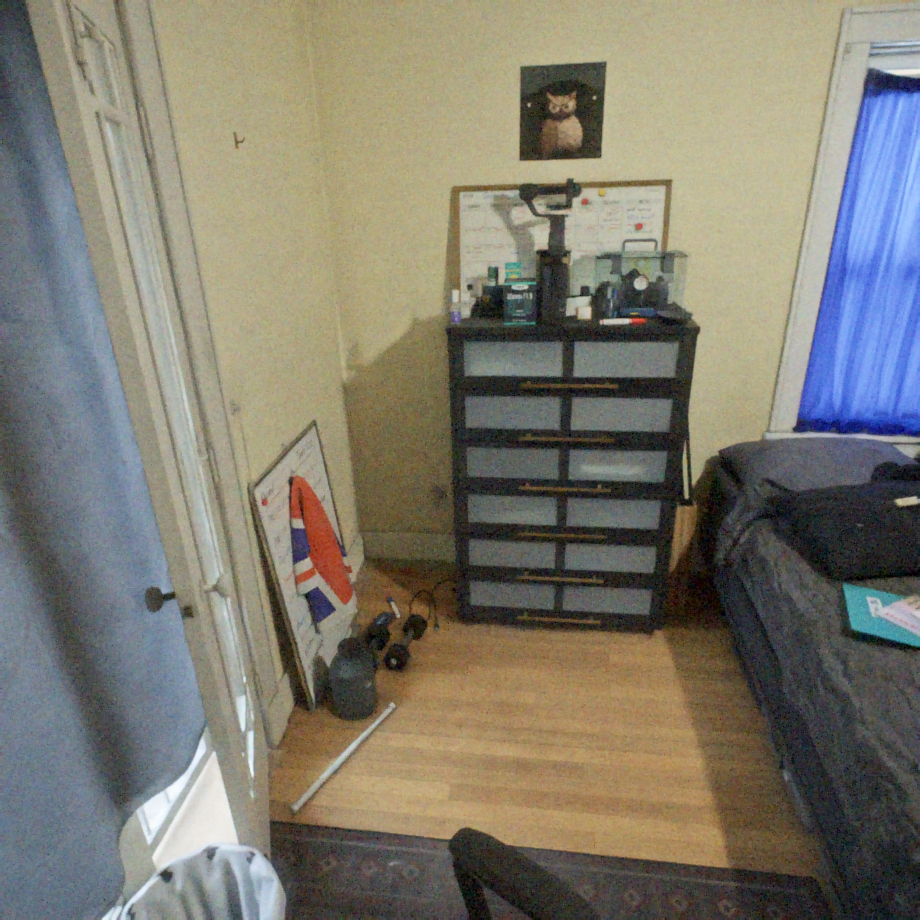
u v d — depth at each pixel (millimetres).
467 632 2567
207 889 1374
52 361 993
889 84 2088
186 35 1503
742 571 2081
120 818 1265
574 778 1933
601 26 2121
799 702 1627
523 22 2144
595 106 2214
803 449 2284
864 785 1322
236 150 1757
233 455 1736
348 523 2872
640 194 2294
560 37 2148
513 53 2184
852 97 2098
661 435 2144
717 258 2362
